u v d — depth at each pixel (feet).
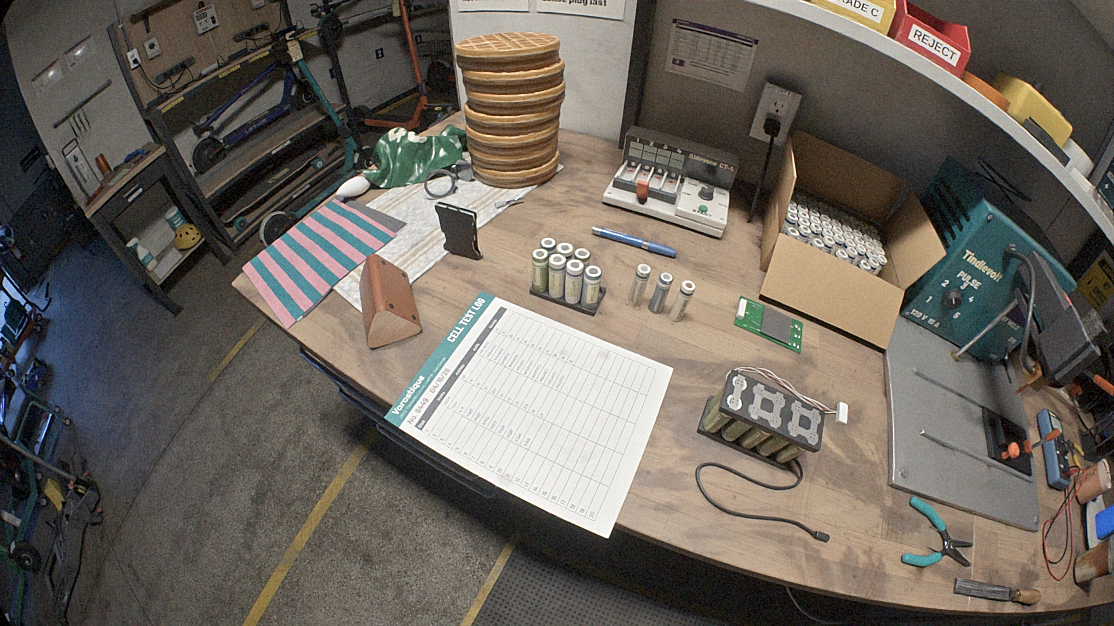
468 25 2.329
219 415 3.910
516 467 1.175
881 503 1.041
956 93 0.754
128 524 2.500
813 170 1.842
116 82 2.749
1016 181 1.169
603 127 2.619
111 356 4.163
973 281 1.203
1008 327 1.176
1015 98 0.686
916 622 1.711
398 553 3.228
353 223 1.915
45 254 5.938
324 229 1.896
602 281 1.712
